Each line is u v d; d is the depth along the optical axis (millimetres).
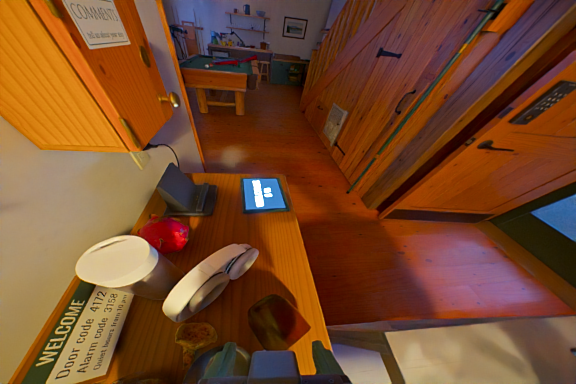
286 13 4878
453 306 1195
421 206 1550
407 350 330
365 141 1832
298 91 5447
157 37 639
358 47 1947
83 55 189
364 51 1872
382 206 1877
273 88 5423
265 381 110
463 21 1000
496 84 885
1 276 229
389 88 1520
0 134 229
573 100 820
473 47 976
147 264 228
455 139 1307
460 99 1024
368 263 1370
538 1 749
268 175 686
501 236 1713
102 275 205
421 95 1243
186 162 936
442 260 1454
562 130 946
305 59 5574
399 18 1415
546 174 1221
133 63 273
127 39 259
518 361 334
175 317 254
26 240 255
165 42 703
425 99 1216
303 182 2055
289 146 2688
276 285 389
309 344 320
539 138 976
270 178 656
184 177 519
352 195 1965
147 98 311
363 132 1864
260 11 4655
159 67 652
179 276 330
